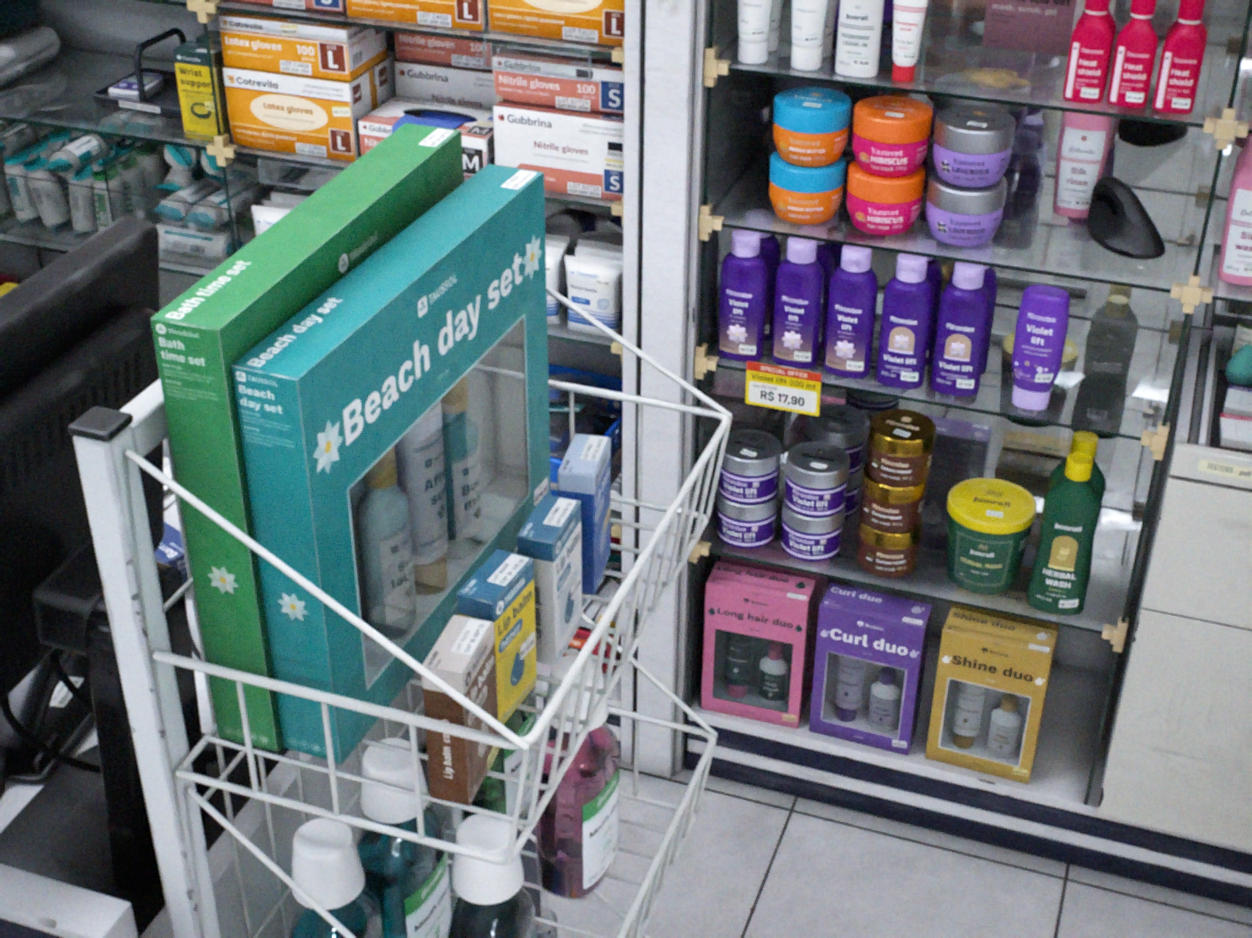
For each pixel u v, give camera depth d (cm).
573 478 94.8
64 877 104.7
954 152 193.6
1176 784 223.0
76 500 98.0
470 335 90.3
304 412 75.1
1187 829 226.1
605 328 101.7
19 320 91.6
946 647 229.2
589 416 254.7
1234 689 212.4
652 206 205.2
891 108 197.7
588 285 219.7
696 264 209.6
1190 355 217.4
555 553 89.2
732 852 240.6
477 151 215.3
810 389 213.5
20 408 90.8
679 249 206.9
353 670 85.2
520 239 94.1
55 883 91.6
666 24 192.6
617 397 104.2
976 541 218.7
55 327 94.9
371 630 76.0
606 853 112.9
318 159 254.6
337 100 218.5
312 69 217.9
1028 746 232.4
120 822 100.7
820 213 204.1
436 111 226.5
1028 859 239.7
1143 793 225.6
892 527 222.4
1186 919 230.1
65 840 107.4
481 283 90.3
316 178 243.2
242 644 83.5
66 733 118.6
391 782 97.8
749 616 237.8
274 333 77.8
